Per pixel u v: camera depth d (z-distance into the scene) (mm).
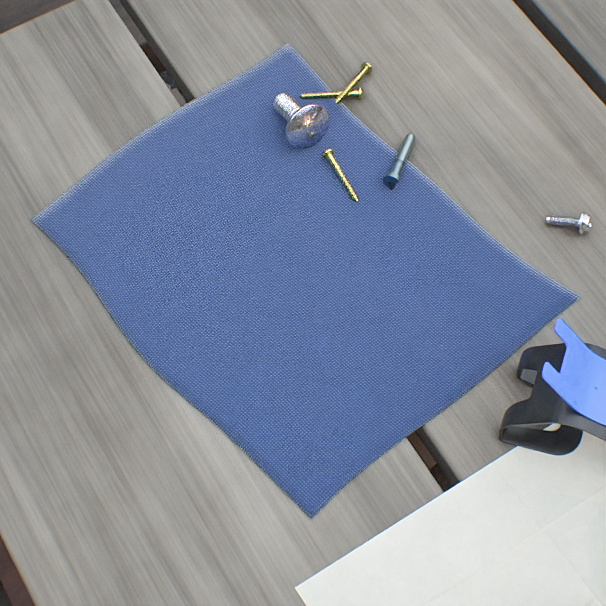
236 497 730
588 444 736
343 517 722
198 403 757
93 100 865
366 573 707
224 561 713
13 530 727
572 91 852
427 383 757
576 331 770
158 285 795
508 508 721
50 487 738
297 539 718
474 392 755
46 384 768
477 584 701
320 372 764
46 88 871
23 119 860
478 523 717
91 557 718
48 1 1390
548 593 698
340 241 805
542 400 711
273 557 713
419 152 835
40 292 798
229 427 749
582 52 868
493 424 745
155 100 863
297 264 799
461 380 757
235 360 769
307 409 752
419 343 769
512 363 762
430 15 887
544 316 774
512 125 842
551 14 883
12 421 758
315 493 728
